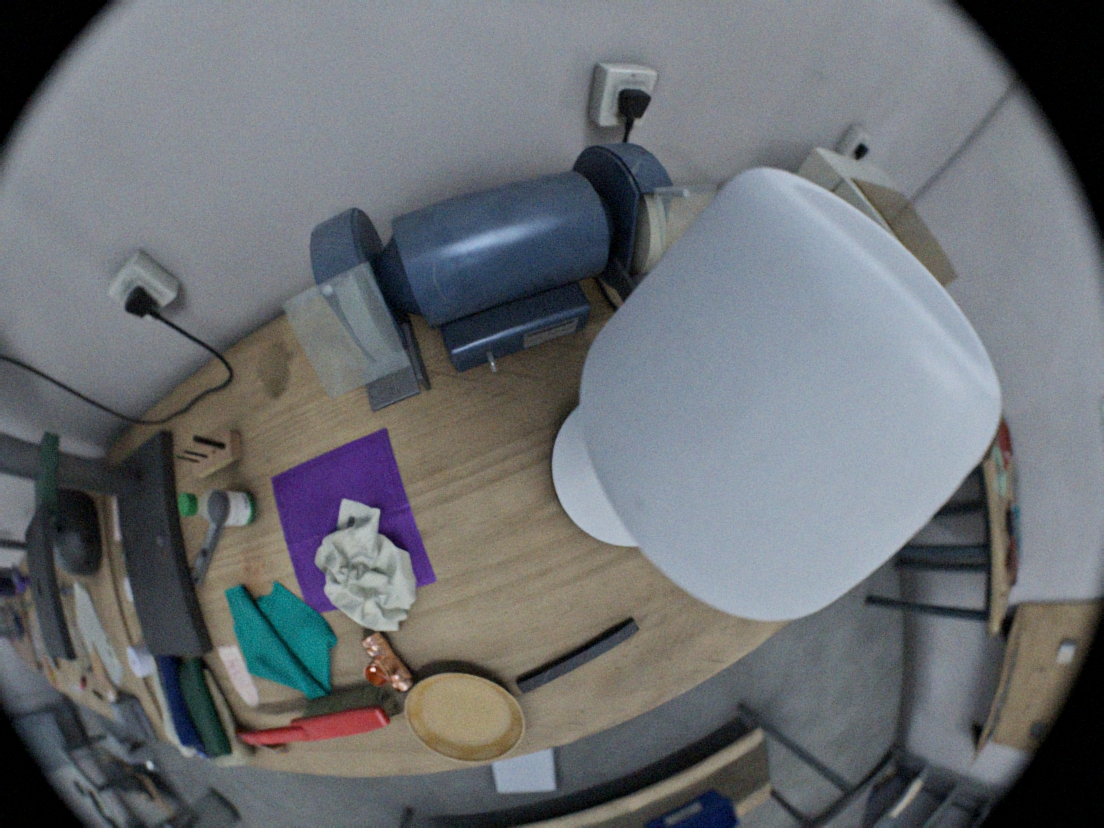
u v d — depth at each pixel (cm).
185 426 39.8
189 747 18.9
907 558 110.5
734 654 34.0
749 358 7.2
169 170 14.2
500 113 29.4
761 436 7.3
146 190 13.6
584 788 94.5
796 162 45.6
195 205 20.2
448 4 13.9
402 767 29.2
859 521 6.1
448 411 41.2
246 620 32.7
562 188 26.5
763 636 34.5
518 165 38.5
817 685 102.9
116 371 28.1
